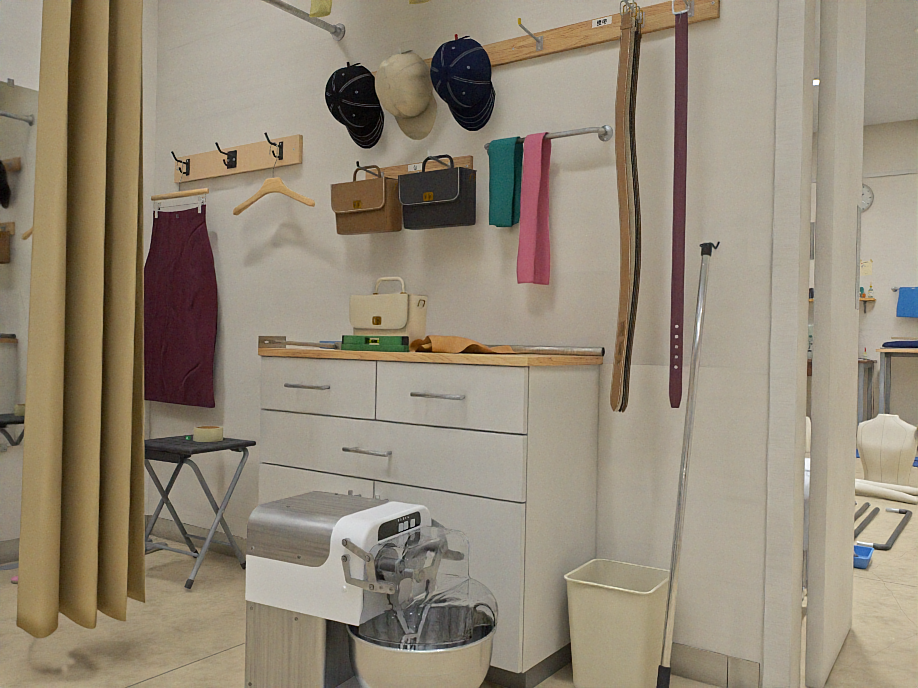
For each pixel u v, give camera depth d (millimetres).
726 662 1917
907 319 6959
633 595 1799
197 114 3138
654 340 2038
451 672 1488
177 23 3219
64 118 1827
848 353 2174
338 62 2695
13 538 2862
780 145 1852
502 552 1829
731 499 1921
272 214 2879
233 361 2997
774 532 1852
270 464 2292
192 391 3023
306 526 1601
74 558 1940
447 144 2426
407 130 2457
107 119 2027
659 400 2029
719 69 1948
